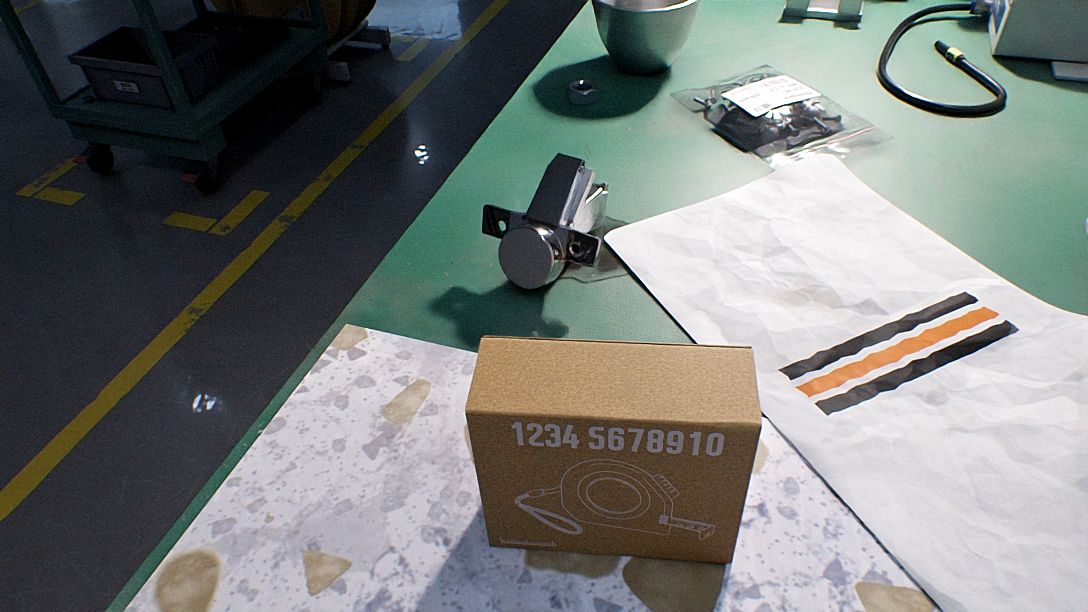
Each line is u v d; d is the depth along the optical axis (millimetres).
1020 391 352
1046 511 304
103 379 1544
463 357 385
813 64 604
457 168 518
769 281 418
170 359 1577
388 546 309
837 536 303
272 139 2215
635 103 571
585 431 251
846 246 436
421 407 362
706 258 434
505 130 551
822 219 455
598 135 540
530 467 268
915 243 435
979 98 553
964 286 407
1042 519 302
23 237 1917
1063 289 404
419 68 2508
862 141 519
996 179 479
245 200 1991
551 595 291
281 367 1546
